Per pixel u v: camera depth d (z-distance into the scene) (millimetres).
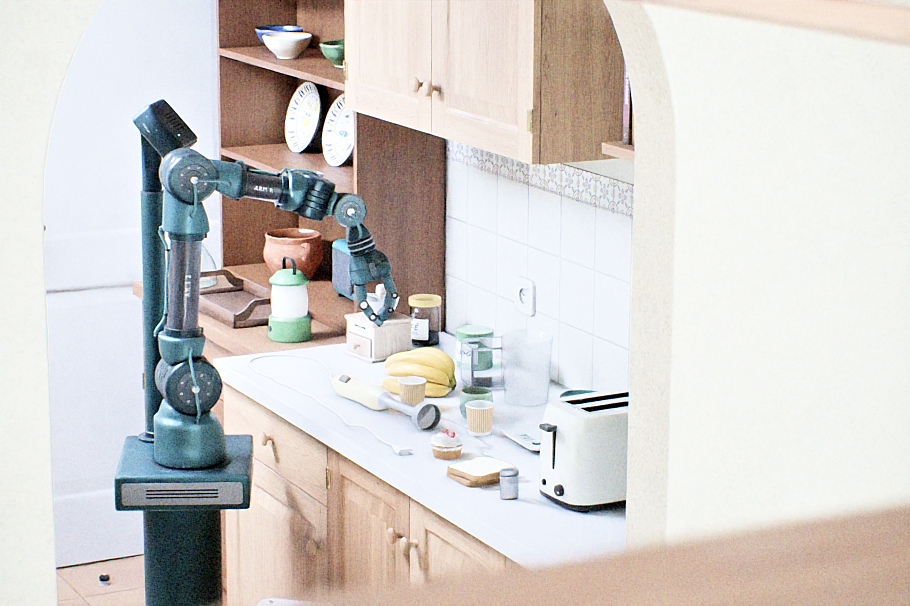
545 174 5157
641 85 3348
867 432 3577
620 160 4879
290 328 5554
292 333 5557
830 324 3499
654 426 3433
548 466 4339
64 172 6324
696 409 3413
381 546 4714
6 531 2937
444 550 4460
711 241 3362
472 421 4782
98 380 6499
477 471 4458
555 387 5173
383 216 5541
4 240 2856
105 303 6460
